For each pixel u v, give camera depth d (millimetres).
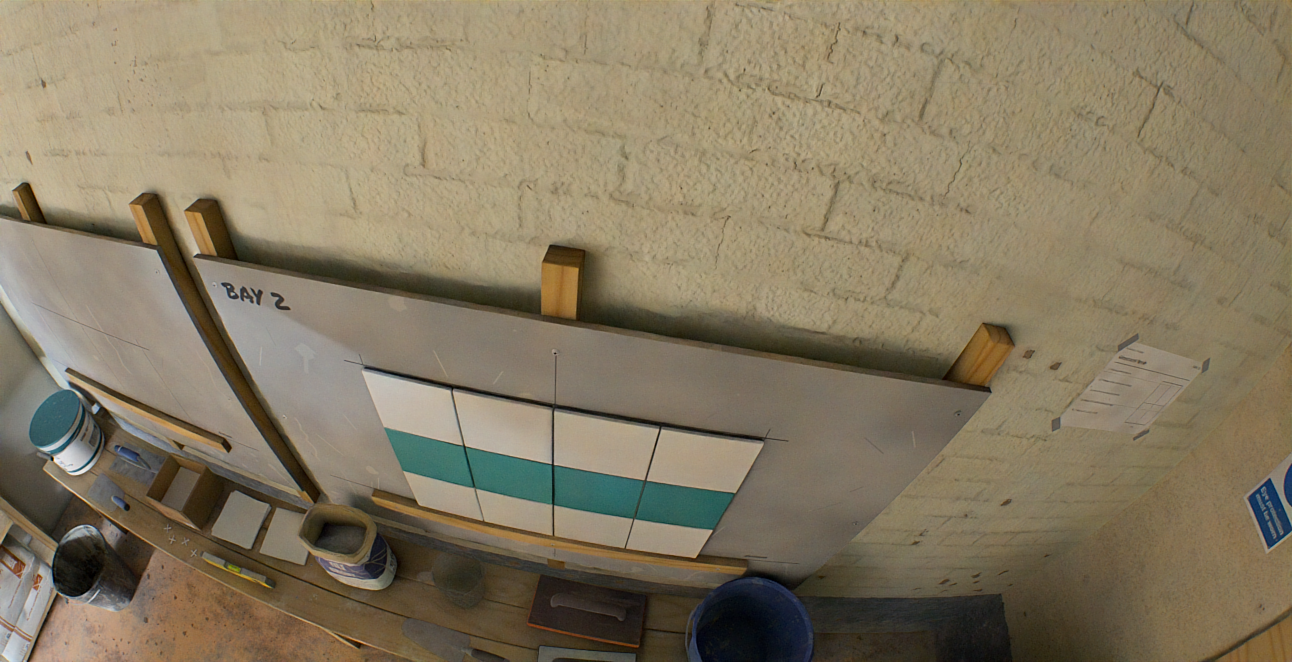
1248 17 235
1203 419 652
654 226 566
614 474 809
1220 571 537
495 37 443
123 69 467
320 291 633
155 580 1300
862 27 392
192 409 982
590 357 645
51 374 1304
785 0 389
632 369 650
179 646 1158
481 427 769
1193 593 590
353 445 912
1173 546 699
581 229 581
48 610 1000
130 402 1043
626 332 616
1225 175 364
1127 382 617
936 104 424
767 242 560
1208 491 643
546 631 1111
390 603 1097
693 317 647
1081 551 1005
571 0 413
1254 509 496
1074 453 755
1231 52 272
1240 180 358
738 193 525
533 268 627
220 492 1204
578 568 1302
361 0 421
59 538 1236
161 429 1141
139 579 1276
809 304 609
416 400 748
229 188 594
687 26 418
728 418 694
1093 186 435
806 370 614
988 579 1190
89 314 809
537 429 750
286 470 1083
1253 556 460
